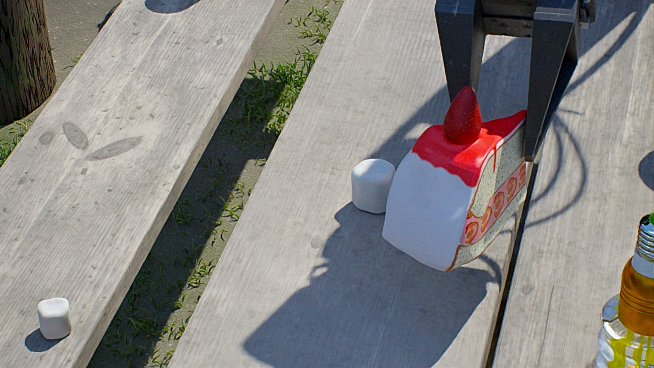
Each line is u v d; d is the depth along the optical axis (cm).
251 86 270.4
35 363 145.0
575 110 123.1
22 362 145.2
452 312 102.9
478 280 105.7
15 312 151.2
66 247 159.7
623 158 117.4
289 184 115.4
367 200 111.5
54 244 160.1
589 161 117.2
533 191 114.3
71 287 154.3
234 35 195.4
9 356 145.9
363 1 138.6
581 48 131.2
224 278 106.2
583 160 117.3
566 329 101.3
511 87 126.2
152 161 172.4
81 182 169.2
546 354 99.3
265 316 102.8
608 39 132.3
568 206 112.5
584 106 123.6
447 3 99.5
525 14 102.4
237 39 194.5
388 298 104.2
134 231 161.8
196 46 193.3
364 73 128.3
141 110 181.1
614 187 114.3
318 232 110.4
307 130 121.4
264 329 101.7
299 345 100.4
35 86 266.5
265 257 108.1
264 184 115.4
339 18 136.1
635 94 125.0
